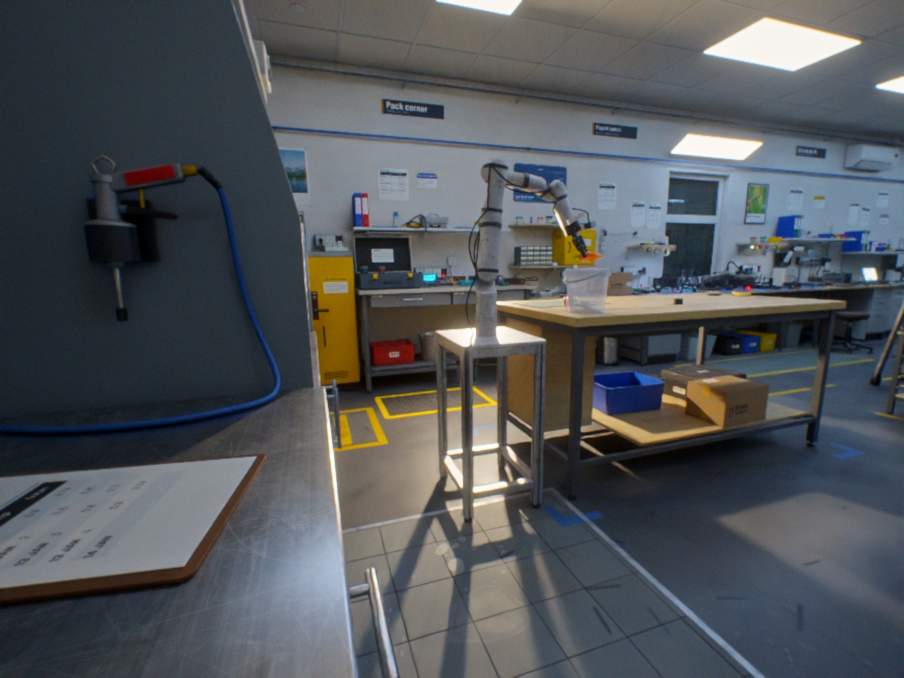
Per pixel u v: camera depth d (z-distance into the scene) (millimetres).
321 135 3792
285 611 216
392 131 3982
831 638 1206
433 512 1862
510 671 1124
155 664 188
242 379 636
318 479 352
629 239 4551
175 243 580
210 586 234
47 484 342
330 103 3773
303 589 231
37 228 529
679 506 1880
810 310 2219
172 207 572
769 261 5871
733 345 4915
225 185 588
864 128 5794
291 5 2863
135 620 212
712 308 2036
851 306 5767
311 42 3397
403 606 1347
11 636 203
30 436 455
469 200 4335
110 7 517
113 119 536
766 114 5200
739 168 5421
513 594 1390
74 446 427
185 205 576
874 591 1375
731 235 5565
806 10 3060
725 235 5532
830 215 6119
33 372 552
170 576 238
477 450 2175
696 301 2432
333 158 3856
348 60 3700
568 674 1114
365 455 2446
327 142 3818
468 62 3771
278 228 618
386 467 2294
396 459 2389
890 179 6336
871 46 3587
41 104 511
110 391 584
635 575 1469
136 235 529
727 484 2060
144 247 562
